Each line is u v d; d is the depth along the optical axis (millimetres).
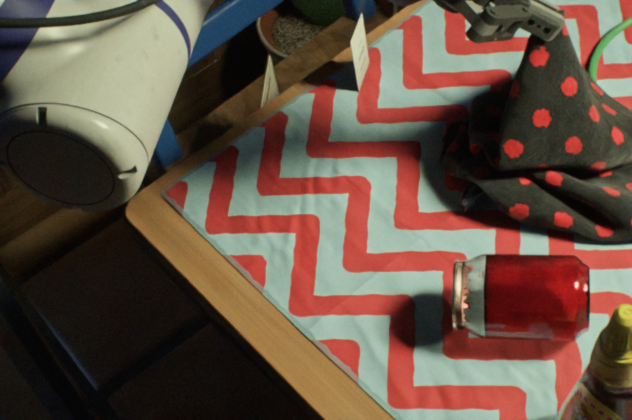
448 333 818
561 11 801
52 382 1367
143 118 656
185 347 1760
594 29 1006
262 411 1659
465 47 1018
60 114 620
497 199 857
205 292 881
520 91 827
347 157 951
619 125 865
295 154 964
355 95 1000
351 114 985
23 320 1288
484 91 977
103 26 663
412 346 816
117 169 644
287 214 920
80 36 649
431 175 922
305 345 833
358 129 971
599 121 843
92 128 624
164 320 1801
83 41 649
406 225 891
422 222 891
